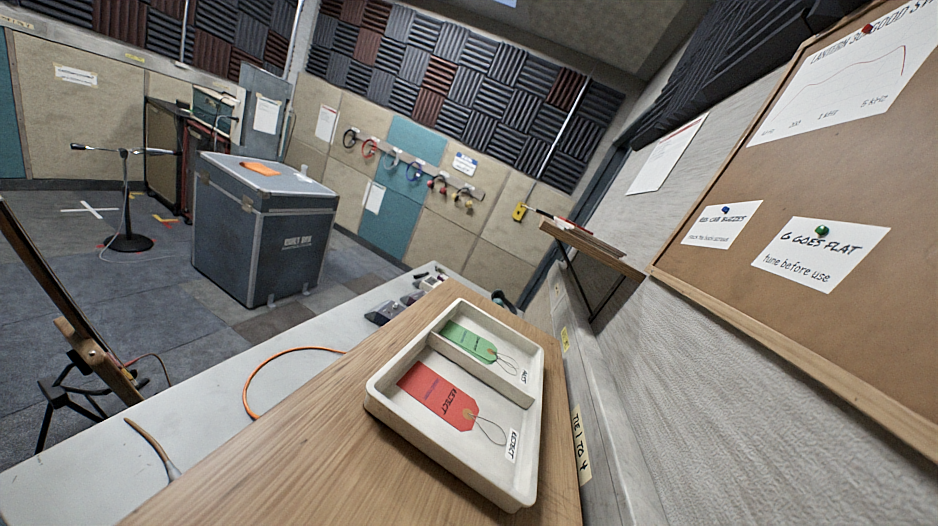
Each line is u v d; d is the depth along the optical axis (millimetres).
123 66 1603
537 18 1707
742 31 529
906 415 115
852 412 147
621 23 1392
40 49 1244
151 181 1976
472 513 197
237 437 172
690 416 268
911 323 131
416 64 2369
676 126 779
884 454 123
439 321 369
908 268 143
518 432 285
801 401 180
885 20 221
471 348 383
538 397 314
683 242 431
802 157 271
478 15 2146
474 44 2198
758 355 231
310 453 185
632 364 413
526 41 2095
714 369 270
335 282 2215
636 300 506
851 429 144
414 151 2604
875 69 216
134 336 1109
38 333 915
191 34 1837
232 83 2289
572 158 2189
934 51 169
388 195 2822
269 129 1661
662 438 286
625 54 1620
